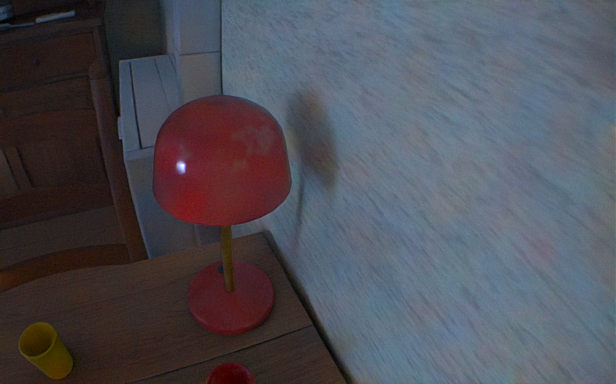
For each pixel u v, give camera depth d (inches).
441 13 6.79
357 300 13.04
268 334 15.84
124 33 61.40
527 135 5.74
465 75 6.70
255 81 18.25
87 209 61.78
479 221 7.20
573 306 5.38
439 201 8.22
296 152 15.32
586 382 5.16
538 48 5.11
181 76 23.19
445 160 7.77
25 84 43.95
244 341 15.42
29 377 12.21
